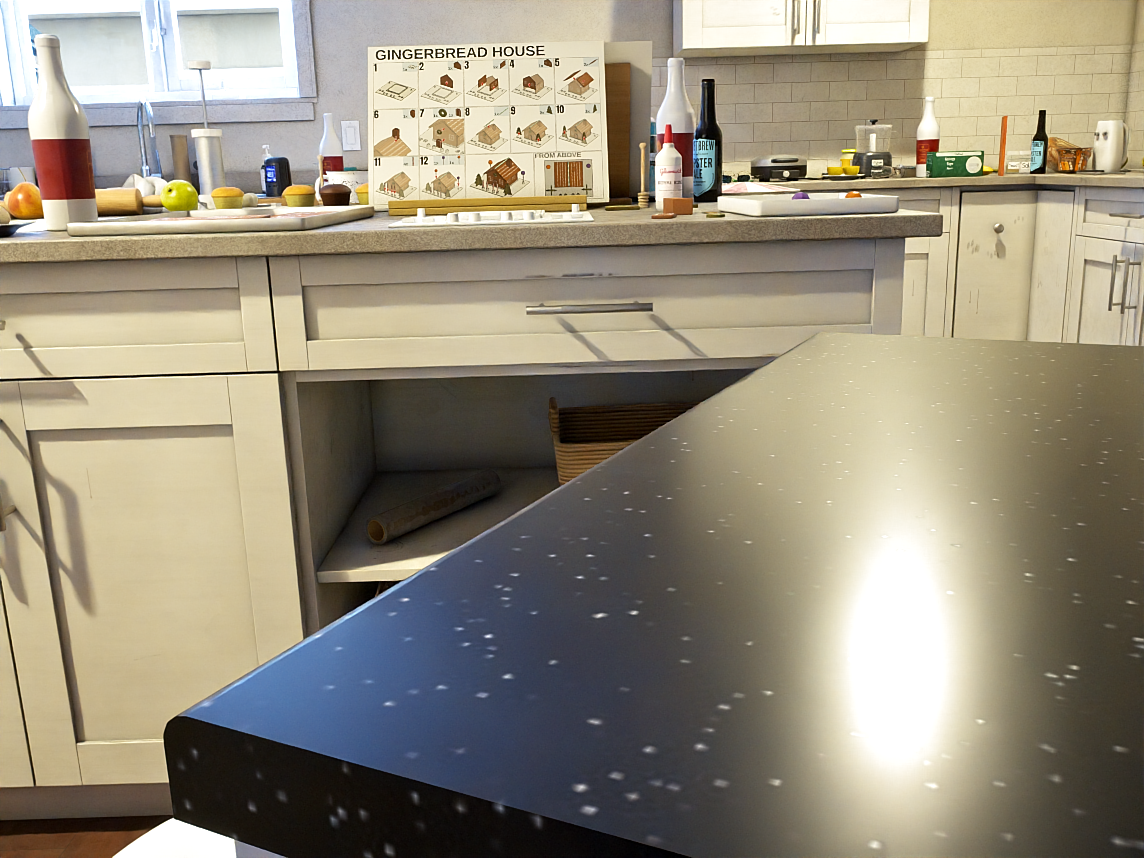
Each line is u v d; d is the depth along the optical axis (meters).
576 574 0.327
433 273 1.424
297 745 0.234
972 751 0.224
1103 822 0.199
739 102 4.217
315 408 1.587
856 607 0.297
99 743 1.591
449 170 1.851
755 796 0.210
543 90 1.871
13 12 4.228
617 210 1.779
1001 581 0.313
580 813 0.206
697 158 2.010
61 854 1.608
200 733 0.247
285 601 1.538
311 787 0.234
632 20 4.143
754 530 0.362
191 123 4.217
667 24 4.148
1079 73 4.206
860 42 3.861
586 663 0.268
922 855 0.191
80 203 1.600
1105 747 0.224
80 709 1.585
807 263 1.427
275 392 1.461
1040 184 3.754
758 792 0.211
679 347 1.453
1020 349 0.683
